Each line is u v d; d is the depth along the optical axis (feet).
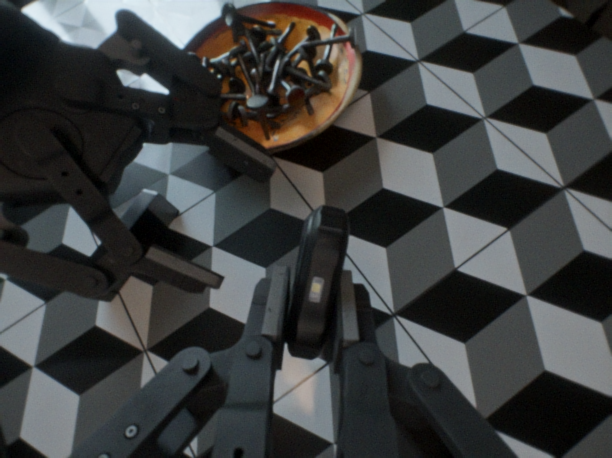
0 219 0.409
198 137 0.562
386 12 1.799
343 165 1.516
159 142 0.567
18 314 1.459
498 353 1.191
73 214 1.599
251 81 1.575
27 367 1.374
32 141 0.396
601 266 1.246
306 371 1.246
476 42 1.662
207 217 1.508
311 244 0.375
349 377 0.298
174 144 1.666
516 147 1.448
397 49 1.704
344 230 0.376
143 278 1.446
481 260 1.306
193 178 1.586
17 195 0.410
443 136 1.507
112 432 0.254
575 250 1.277
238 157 0.564
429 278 1.307
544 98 1.513
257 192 1.521
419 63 1.658
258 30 1.617
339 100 1.482
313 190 1.492
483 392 1.156
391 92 1.619
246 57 1.582
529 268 1.275
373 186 1.464
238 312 1.349
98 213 0.428
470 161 1.451
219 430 0.243
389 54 1.699
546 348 1.178
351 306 0.374
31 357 1.386
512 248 1.307
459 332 1.229
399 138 1.529
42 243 1.565
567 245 1.286
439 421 0.268
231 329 1.330
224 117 1.484
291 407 1.211
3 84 0.409
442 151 1.482
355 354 0.319
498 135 1.477
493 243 1.322
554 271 1.260
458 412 0.274
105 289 0.439
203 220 1.506
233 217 1.493
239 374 0.298
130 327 1.380
